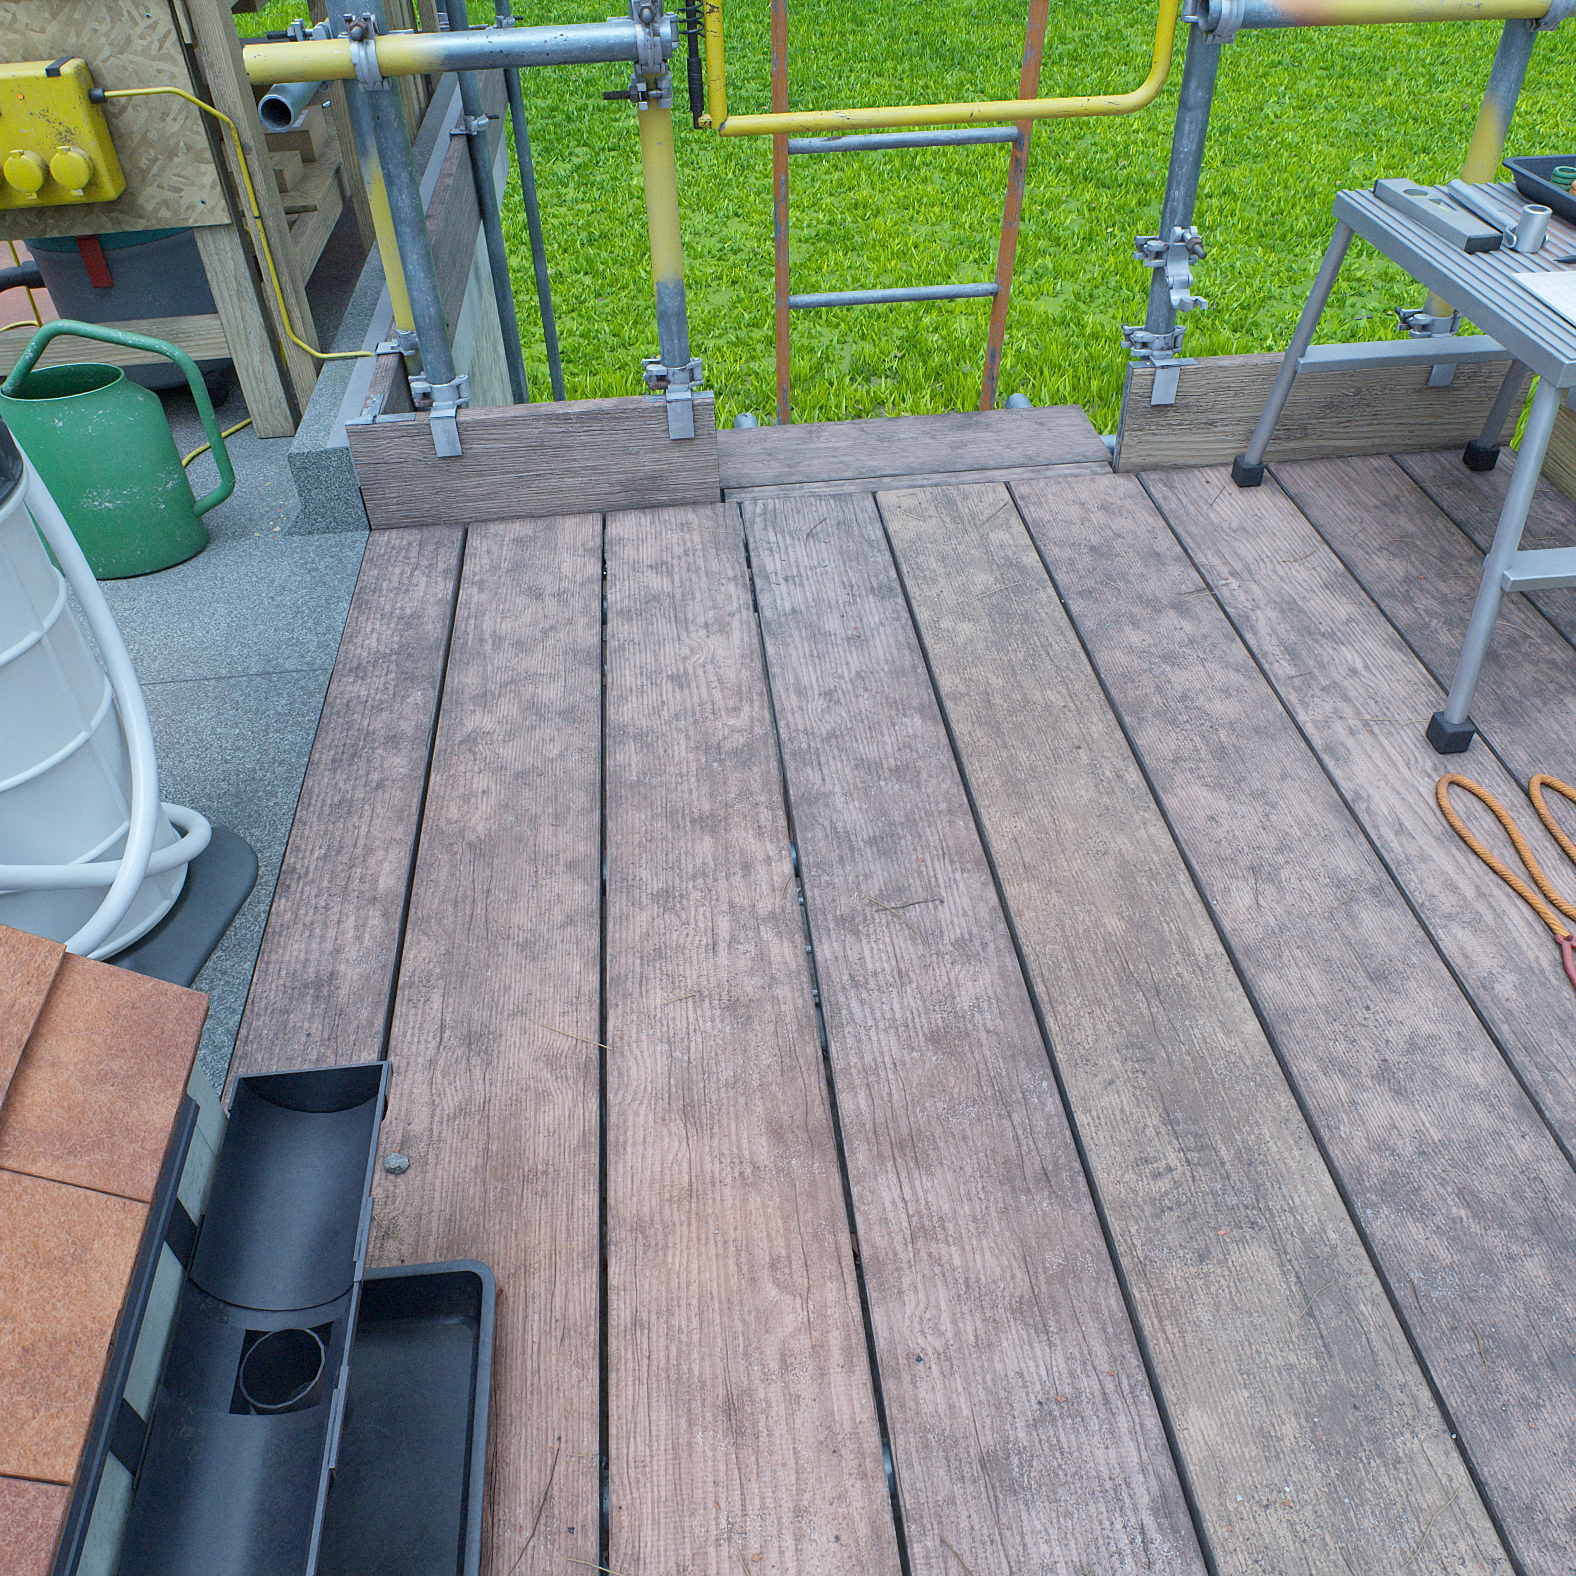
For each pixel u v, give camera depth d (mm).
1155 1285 1150
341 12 1923
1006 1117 1286
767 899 1519
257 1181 995
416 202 1900
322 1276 951
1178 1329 1119
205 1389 873
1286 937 1451
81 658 1294
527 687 1842
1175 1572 976
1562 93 13103
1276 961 1426
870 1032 1370
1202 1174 1231
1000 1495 1023
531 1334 1133
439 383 2075
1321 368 2022
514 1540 1008
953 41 15121
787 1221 1208
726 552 2099
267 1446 862
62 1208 760
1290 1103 1287
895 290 2315
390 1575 987
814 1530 1007
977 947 1454
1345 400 2214
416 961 1463
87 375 2028
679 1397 1088
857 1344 1118
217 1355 893
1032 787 1652
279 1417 879
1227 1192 1216
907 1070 1332
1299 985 1399
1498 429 2179
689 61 1820
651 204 1934
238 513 2248
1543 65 13870
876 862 1559
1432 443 2287
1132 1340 1113
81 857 1336
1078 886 1520
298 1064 1359
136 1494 786
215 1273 922
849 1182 1245
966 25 15924
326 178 2885
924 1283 1159
